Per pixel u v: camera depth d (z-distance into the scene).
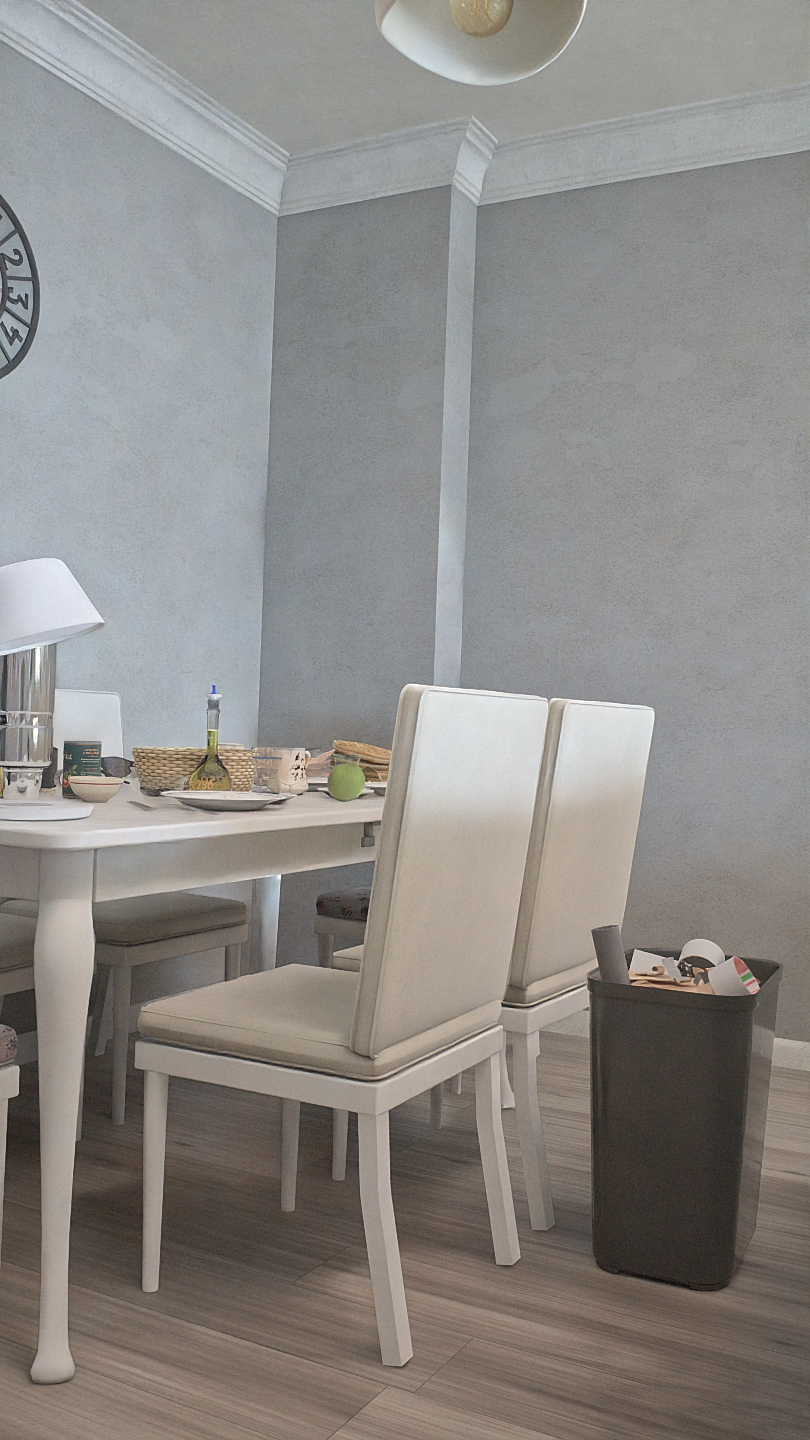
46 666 1.987
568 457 3.862
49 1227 1.733
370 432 3.984
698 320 3.677
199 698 3.893
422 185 3.900
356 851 2.377
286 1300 1.988
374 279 3.987
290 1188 2.354
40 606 1.757
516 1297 2.028
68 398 3.356
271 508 4.157
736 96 3.506
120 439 3.541
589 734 2.365
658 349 3.733
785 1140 2.870
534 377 3.919
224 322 3.937
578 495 3.845
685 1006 2.052
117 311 3.510
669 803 3.697
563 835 2.335
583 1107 3.078
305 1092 1.853
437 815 1.839
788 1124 2.990
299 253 4.122
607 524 3.800
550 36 1.923
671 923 3.688
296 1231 2.263
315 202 4.075
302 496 4.100
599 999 2.122
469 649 4.009
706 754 3.647
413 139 3.819
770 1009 2.229
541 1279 2.098
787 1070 3.480
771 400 3.574
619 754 2.515
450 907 1.923
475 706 1.901
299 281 4.120
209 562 3.914
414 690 1.770
